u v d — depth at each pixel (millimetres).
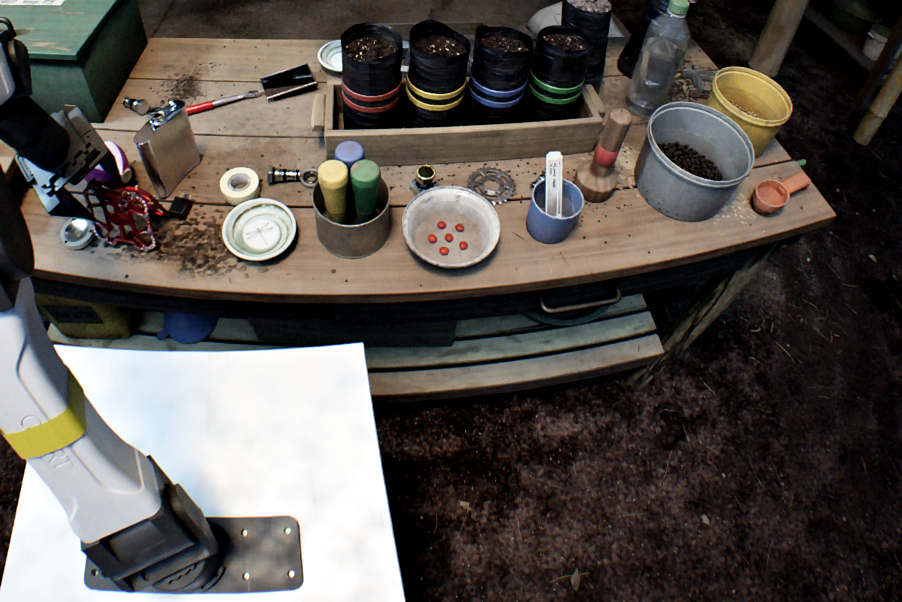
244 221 609
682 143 767
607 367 916
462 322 1004
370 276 569
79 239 540
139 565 201
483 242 614
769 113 792
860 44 2197
